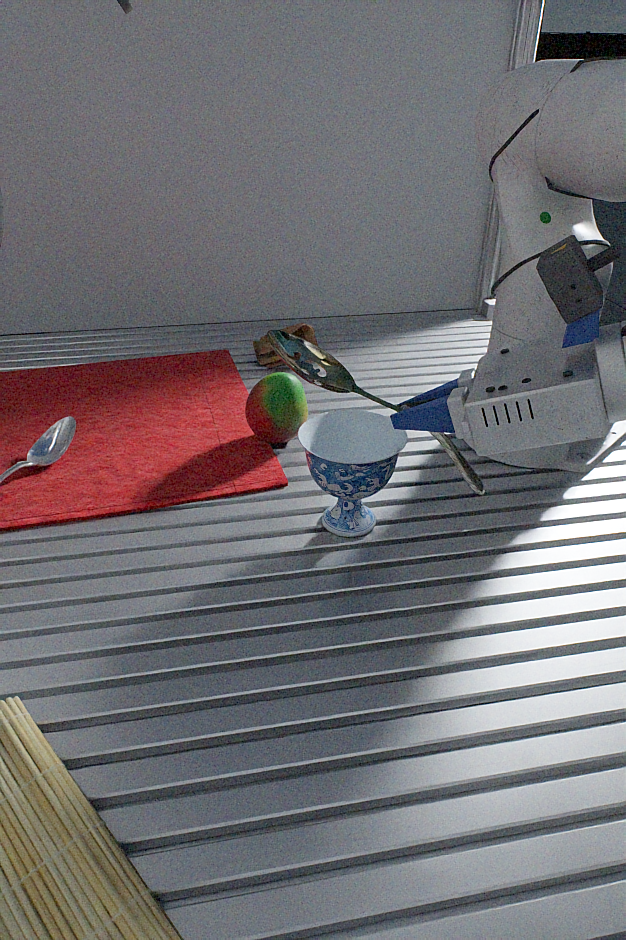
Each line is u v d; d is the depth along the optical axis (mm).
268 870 358
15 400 850
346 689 462
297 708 448
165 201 1006
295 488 683
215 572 569
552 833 377
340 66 952
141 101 930
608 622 519
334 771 409
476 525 629
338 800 392
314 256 1094
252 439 764
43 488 673
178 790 404
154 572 568
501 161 633
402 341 1052
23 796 385
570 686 475
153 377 915
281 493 675
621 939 341
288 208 1045
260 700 468
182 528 623
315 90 962
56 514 634
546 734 445
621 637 506
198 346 1029
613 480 707
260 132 979
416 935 331
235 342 1044
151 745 424
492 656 490
